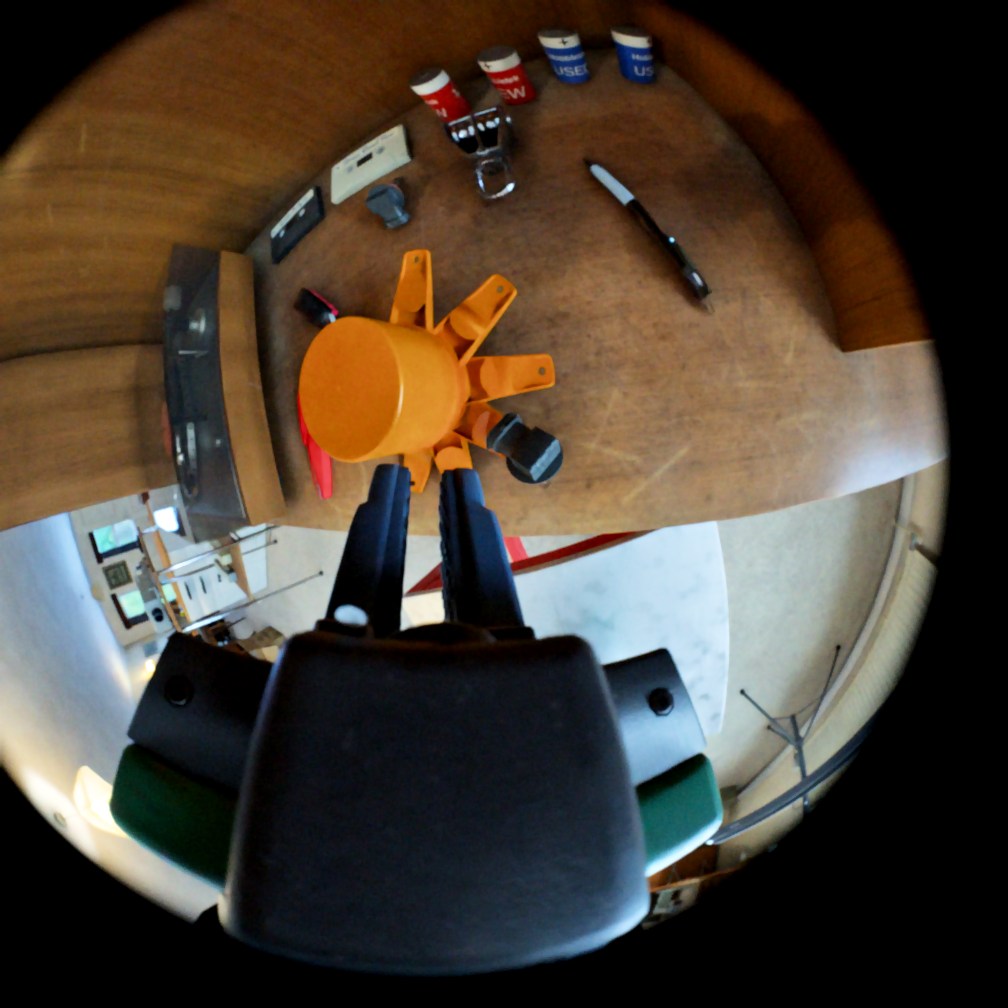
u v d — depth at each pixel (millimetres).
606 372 158
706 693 198
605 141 105
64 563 2140
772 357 91
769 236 64
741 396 111
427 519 249
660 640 243
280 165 211
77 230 111
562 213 144
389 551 60
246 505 291
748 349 101
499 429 158
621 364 152
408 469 89
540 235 157
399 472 87
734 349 107
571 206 139
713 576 206
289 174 231
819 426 74
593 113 97
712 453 128
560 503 188
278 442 352
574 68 68
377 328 124
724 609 196
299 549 1758
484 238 178
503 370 164
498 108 108
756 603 512
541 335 175
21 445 208
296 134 171
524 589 332
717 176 69
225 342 280
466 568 57
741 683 500
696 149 67
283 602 2122
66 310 212
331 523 321
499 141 125
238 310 293
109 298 271
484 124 125
